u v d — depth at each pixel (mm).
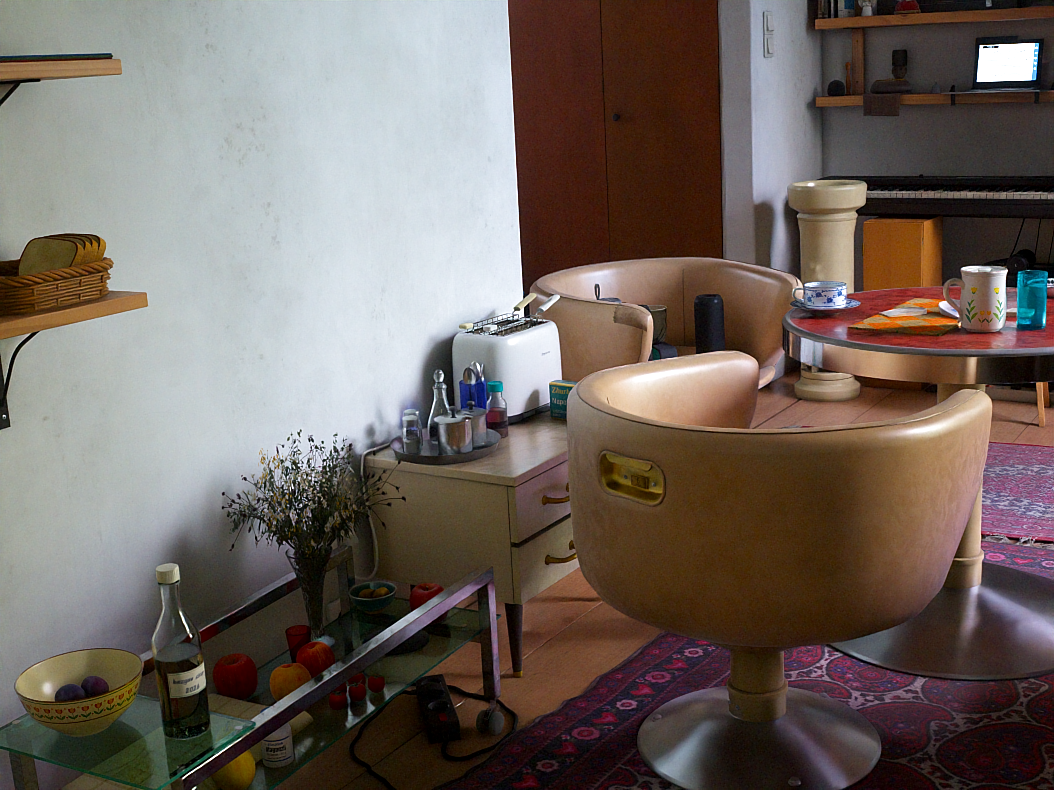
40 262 1966
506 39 3152
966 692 2595
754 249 5006
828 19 5192
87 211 2165
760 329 3635
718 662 2789
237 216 2454
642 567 2135
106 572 2259
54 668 1966
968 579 2876
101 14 2155
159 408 2331
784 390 5102
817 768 2293
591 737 2505
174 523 2383
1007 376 2443
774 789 2255
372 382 2830
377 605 2598
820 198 4711
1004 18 4847
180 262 2345
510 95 3186
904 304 2918
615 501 2155
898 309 2836
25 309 1849
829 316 2847
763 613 2058
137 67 2227
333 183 2673
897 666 2704
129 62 2212
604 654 2874
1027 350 2437
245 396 2510
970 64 5138
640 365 2550
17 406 2081
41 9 2056
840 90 5292
